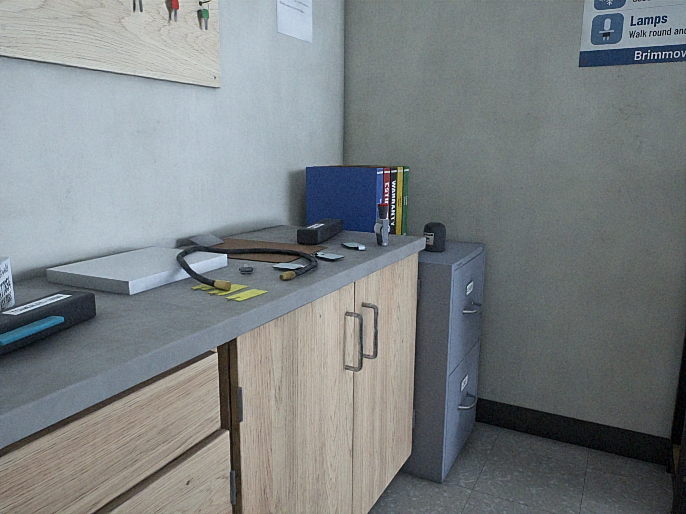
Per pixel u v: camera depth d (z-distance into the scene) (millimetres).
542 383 1988
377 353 1303
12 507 572
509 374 2040
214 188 1538
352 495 1361
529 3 1792
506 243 1961
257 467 967
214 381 844
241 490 933
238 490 936
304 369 1082
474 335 1936
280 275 1068
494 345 2047
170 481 773
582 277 1862
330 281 1110
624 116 1722
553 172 1847
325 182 1800
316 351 1118
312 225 1535
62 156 1119
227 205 1595
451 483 1737
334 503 1269
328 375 1177
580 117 1780
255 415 945
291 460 1072
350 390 1286
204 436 836
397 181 1868
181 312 865
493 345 2049
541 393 1996
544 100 1821
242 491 934
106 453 673
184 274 1086
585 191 1811
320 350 1133
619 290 1816
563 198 1847
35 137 1065
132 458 711
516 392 2039
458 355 1761
